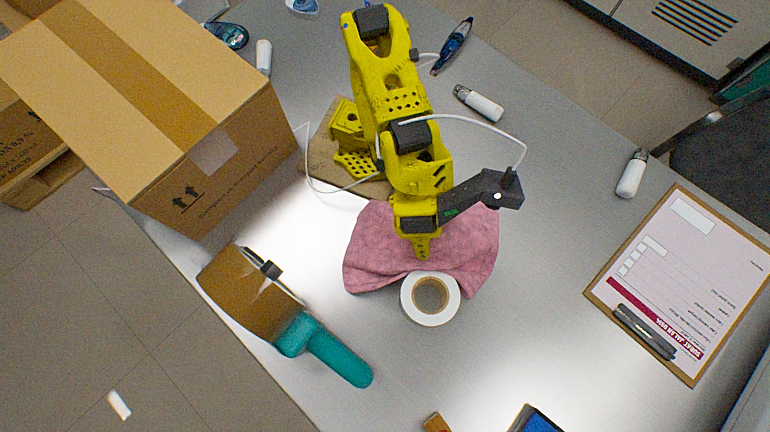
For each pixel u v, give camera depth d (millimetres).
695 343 482
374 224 507
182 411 1226
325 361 431
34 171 1372
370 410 463
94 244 1412
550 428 443
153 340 1298
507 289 509
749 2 1272
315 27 659
